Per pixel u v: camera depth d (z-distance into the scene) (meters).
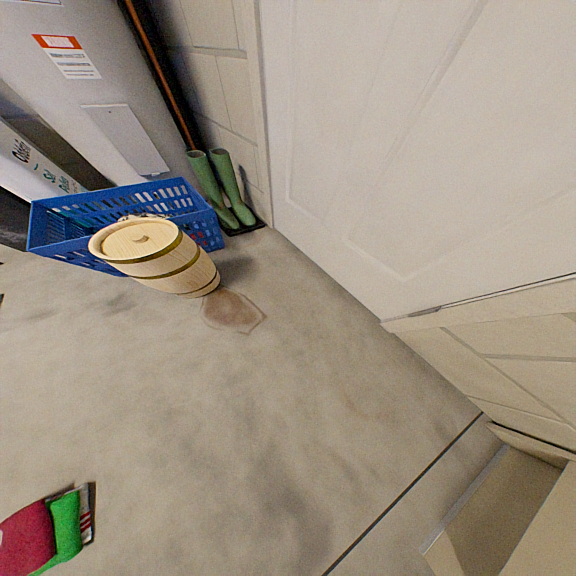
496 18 0.163
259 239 0.879
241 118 0.574
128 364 0.520
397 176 0.307
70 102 0.517
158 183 0.700
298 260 0.801
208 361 0.533
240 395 0.483
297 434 0.438
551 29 0.147
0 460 0.395
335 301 0.676
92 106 0.521
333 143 0.368
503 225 0.239
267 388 0.495
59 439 0.419
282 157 0.527
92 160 0.694
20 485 0.374
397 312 0.523
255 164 0.684
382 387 0.506
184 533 0.344
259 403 0.474
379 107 0.268
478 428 0.457
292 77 0.358
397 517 0.365
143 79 0.566
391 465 0.411
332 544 0.342
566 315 0.238
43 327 0.578
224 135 0.750
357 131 0.315
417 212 0.316
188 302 0.652
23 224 0.673
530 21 0.151
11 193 0.627
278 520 0.357
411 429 0.451
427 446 0.433
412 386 0.510
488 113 0.195
